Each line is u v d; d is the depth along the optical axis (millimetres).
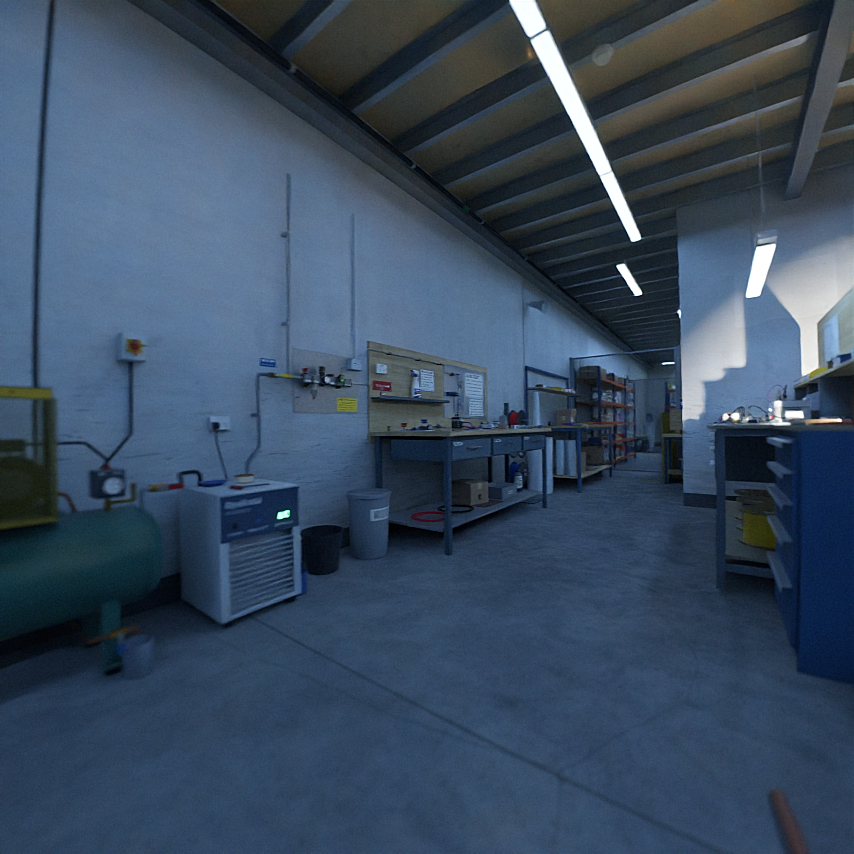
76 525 1392
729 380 4009
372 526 2699
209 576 1796
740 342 3949
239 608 1804
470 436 3018
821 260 3557
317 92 2525
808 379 2726
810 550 1342
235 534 1789
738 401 3964
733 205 3961
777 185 3740
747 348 3914
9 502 1155
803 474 1355
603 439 7619
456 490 3764
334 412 2918
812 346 3609
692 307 4200
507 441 3540
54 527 1337
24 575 1214
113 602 1438
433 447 2870
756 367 3872
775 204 3754
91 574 1353
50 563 1272
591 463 6611
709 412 4116
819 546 1328
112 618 1434
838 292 3490
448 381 4098
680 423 5843
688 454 4233
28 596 1217
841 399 2415
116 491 1490
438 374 3969
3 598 1168
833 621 1302
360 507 2691
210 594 1793
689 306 4216
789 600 1450
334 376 2922
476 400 4553
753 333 3883
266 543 1955
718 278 4054
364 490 2979
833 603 1303
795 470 1411
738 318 3956
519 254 5083
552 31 2059
